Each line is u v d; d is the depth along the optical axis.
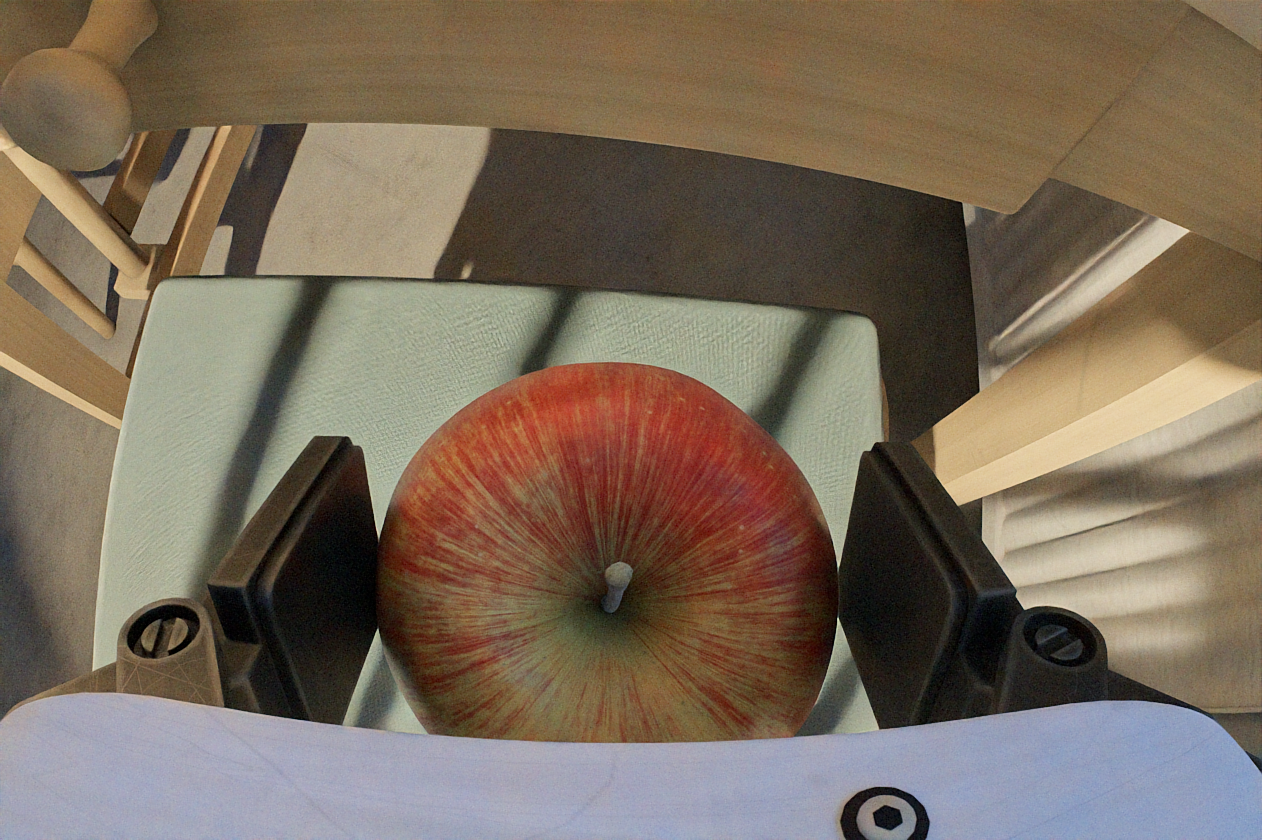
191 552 0.278
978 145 0.127
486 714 0.088
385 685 0.272
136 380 0.297
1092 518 0.458
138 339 0.574
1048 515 0.516
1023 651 0.066
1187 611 0.336
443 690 0.089
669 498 0.093
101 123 0.091
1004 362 0.622
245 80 0.125
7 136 0.131
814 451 0.311
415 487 0.096
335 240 0.815
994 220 0.648
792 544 0.093
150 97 0.127
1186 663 0.327
